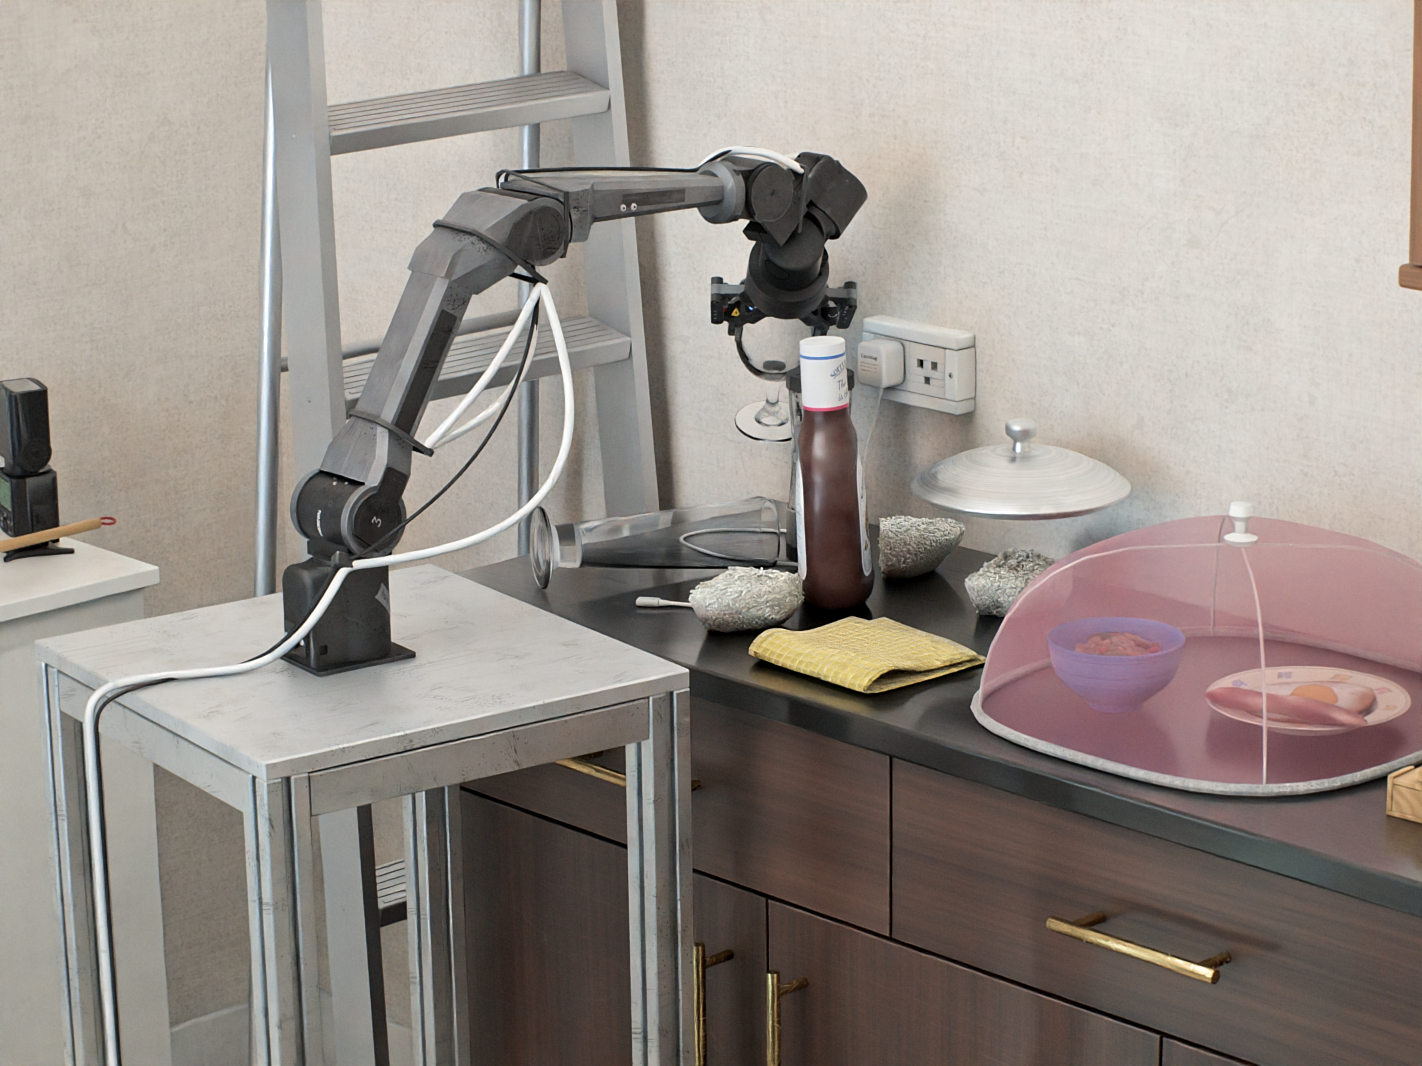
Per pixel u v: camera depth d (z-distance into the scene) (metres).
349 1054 3.765
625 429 3.892
